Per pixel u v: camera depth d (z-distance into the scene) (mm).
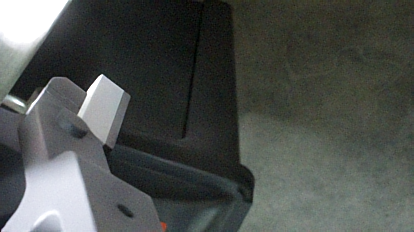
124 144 1192
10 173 140
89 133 149
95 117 161
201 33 1472
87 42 1383
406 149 1723
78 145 142
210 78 1387
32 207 125
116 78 1340
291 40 1605
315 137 1724
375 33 1581
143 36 1442
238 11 1580
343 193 1799
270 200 1826
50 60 1322
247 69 1648
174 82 1378
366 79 1639
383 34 1581
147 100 1326
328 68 1632
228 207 1226
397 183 1773
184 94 1364
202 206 1197
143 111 1304
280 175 1786
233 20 1591
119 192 122
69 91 177
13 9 528
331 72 1636
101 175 123
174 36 1470
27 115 144
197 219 1210
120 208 120
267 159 1765
